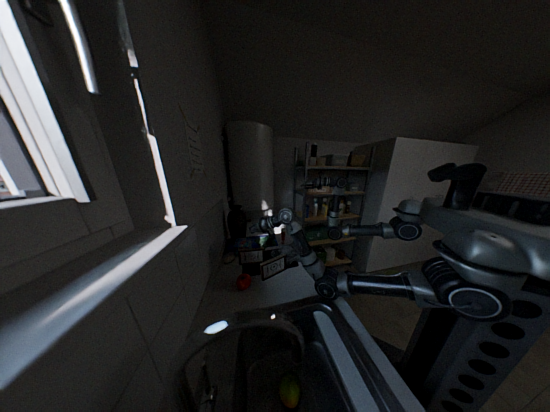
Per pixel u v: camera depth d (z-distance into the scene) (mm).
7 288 176
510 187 1608
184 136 479
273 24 868
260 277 700
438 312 599
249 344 511
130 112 305
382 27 897
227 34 877
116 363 206
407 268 2065
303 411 433
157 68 352
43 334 133
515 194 440
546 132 1586
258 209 1263
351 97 1349
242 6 792
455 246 337
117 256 253
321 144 1806
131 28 277
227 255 878
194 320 451
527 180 1507
